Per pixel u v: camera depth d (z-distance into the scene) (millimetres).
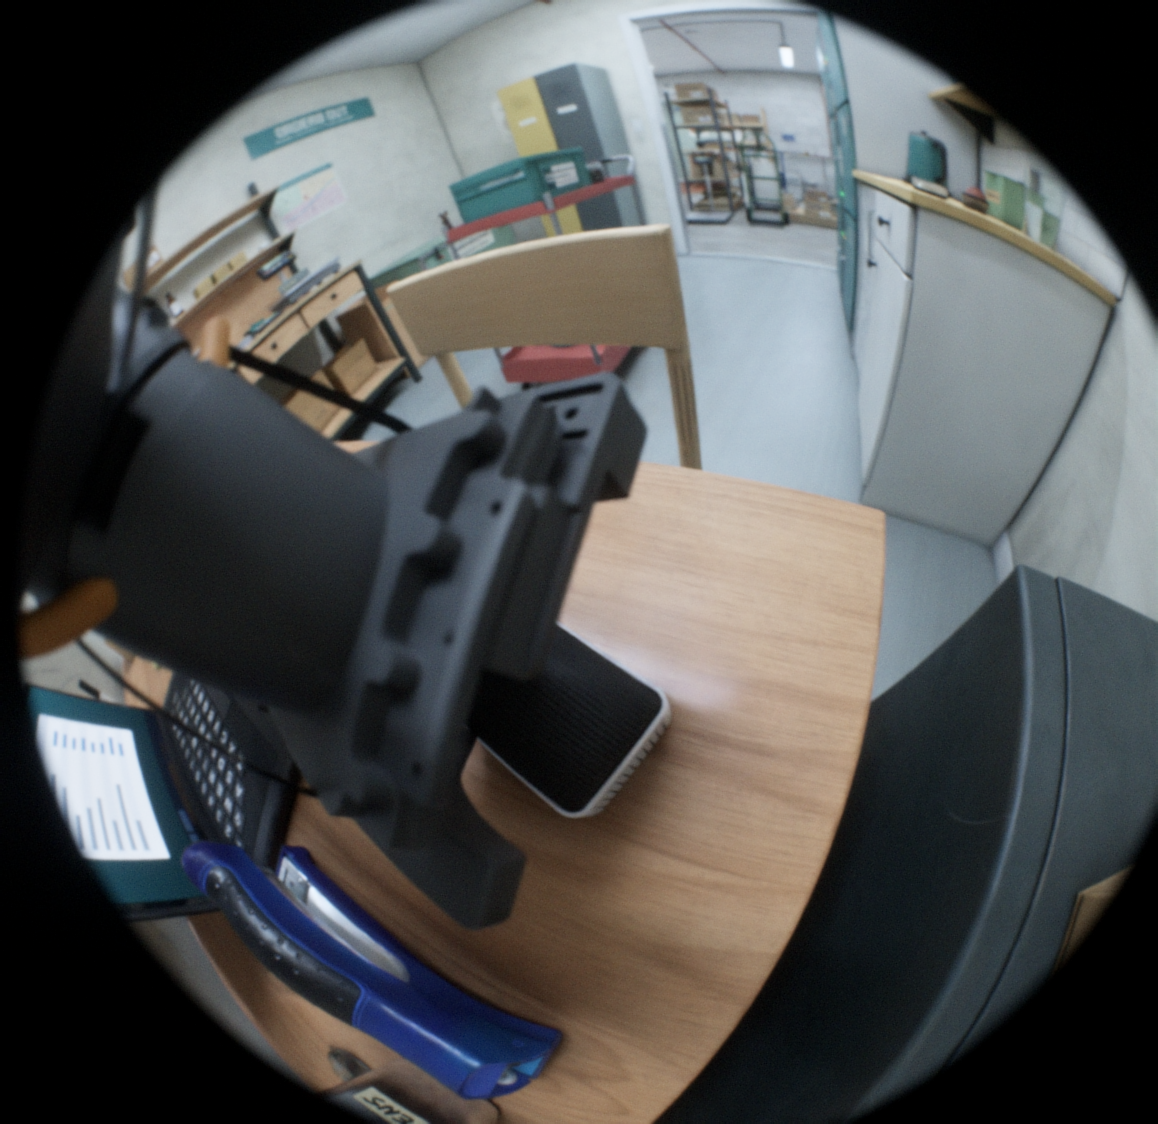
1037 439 521
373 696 55
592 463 71
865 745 255
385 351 2000
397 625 58
